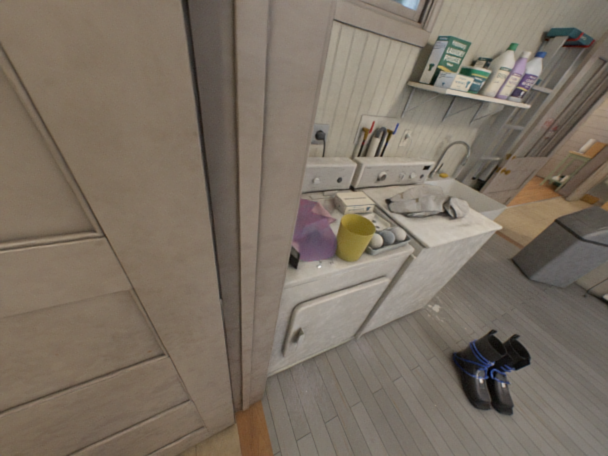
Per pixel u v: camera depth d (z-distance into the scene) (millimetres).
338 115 1270
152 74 181
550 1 1386
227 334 590
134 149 207
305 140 323
